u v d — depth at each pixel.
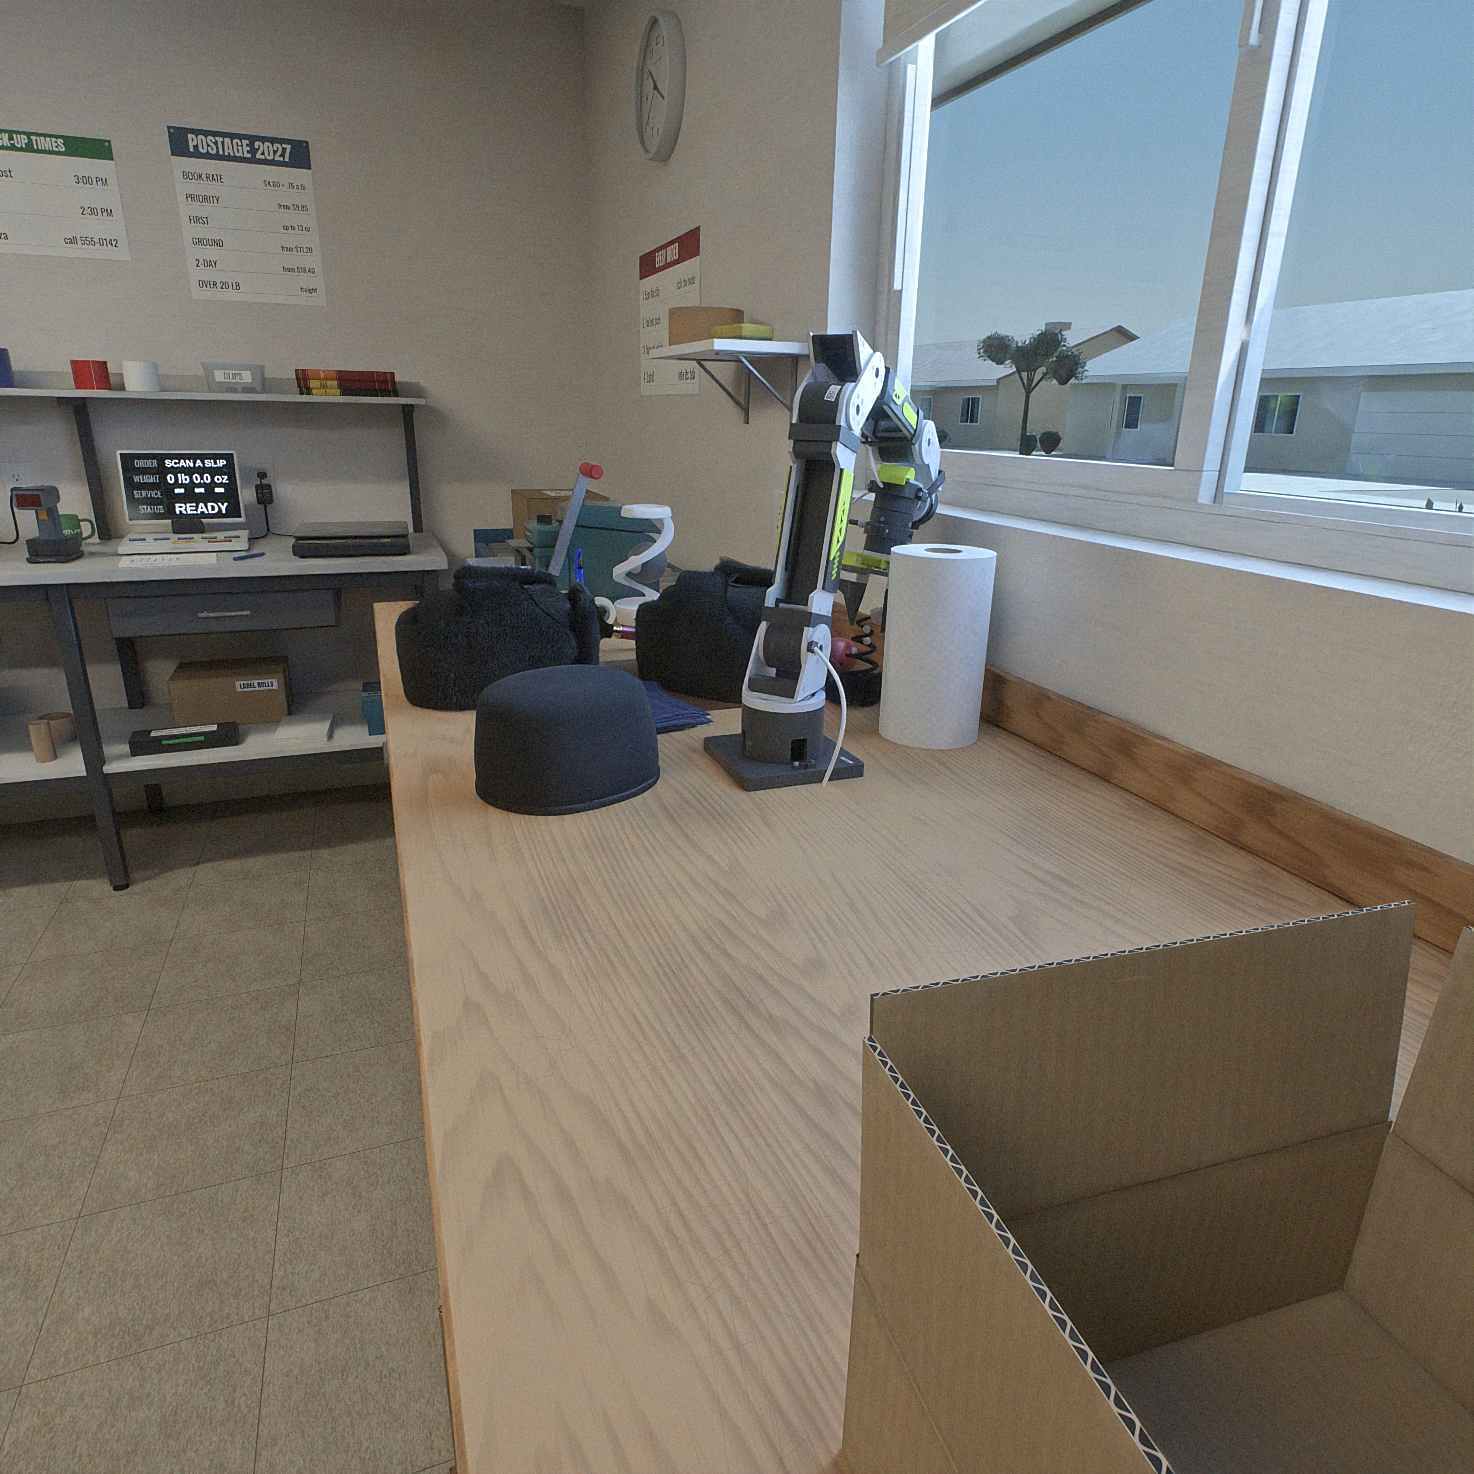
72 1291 1.438
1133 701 1.053
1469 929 0.379
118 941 2.366
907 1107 0.277
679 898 0.788
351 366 2.972
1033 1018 0.341
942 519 1.367
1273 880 0.841
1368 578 0.872
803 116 1.643
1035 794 1.021
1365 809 0.813
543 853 0.862
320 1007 2.125
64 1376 1.314
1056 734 1.132
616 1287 0.438
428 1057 0.590
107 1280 1.458
